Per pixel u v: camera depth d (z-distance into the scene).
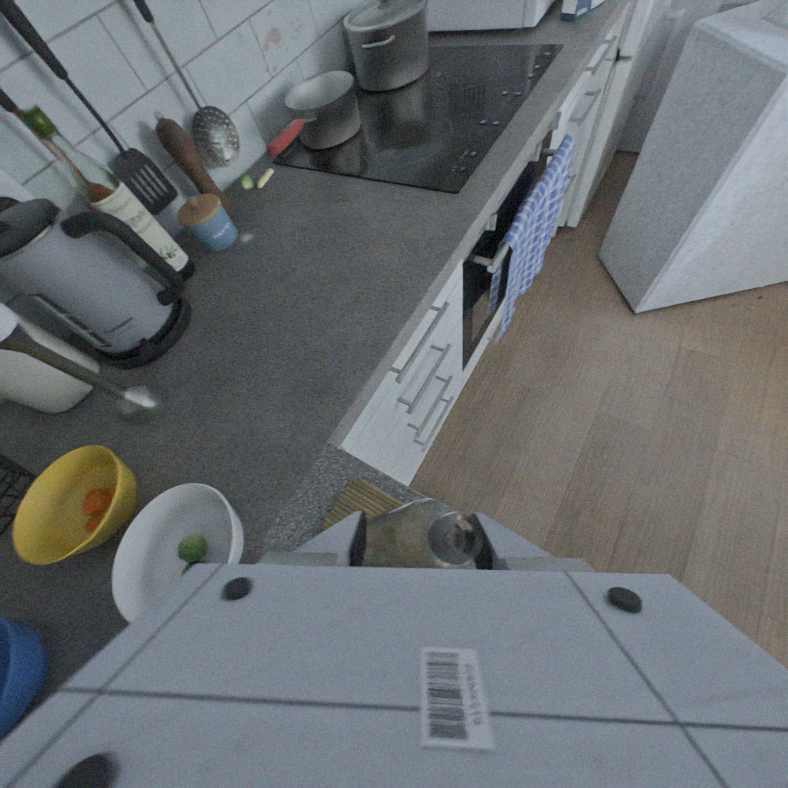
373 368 0.489
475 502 1.237
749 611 0.961
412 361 0.611
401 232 0.611
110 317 0.514
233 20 0.685
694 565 1.032
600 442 1.246
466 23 0.898
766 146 0.884
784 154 0.909
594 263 1.616
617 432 1.250
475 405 1.409
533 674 0.055
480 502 1.234
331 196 0.706
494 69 0.804
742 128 0.872
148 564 0.387
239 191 0.790
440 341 0.835
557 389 1.370
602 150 1.372
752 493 1.085
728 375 1.263
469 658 0.057
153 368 0.579
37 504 0.434
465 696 0.051
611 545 1.097
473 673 0.055
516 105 0.716
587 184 1.497
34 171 0.540
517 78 0.765
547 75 0.753
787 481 1.081
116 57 0.567
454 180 0.643
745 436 1.161
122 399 0.496
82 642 0.395
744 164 0.919
